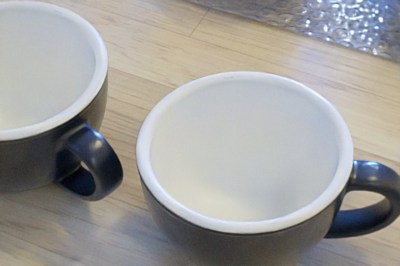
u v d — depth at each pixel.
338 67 0.586
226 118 0.508
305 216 0.437
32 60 0.550
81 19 0.521
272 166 0.516
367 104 0.566
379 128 0.555
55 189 0.532
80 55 0.533
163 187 0.493
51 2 0.628
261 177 0.518
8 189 0.512
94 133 0.484
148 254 0.504
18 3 0.530
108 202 0.525
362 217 0.490
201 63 0.590
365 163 0.468
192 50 0.597
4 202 0.527
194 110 0.497
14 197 0.529
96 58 0.504
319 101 0.480
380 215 0.482
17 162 0.485
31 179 0.500
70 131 0.484
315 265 0.497
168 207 0.443
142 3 0.625
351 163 0.457
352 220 0.491
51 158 0.491
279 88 0.491
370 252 0.502
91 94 0.487
